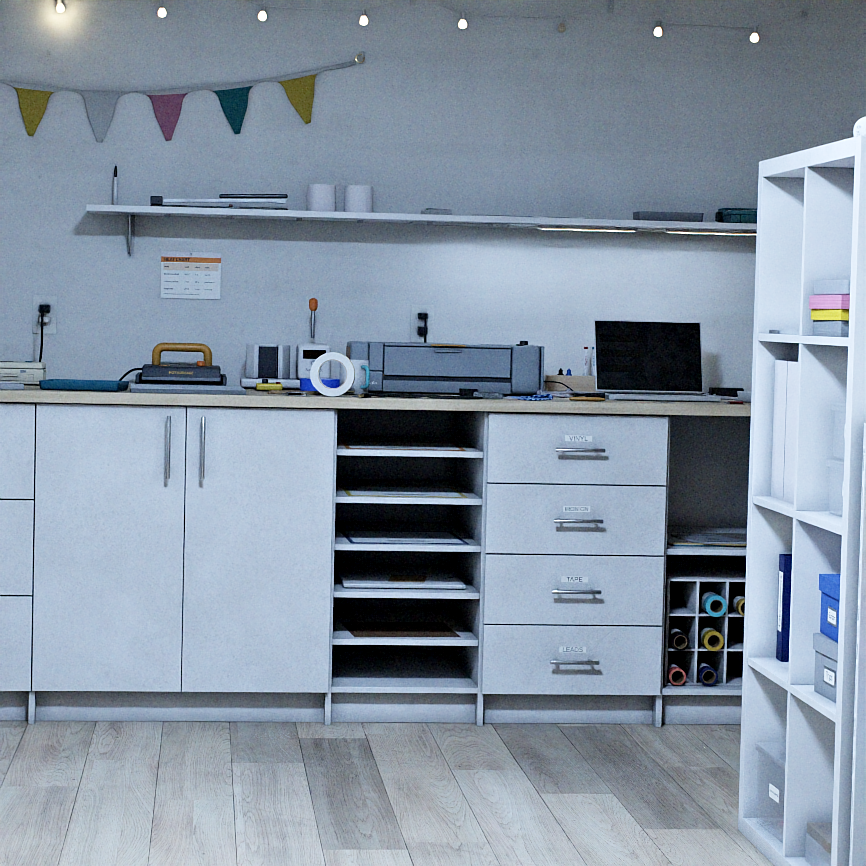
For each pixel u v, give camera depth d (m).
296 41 6.696
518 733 6.068
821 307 4.435
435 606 6.814
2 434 5.973
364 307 6.760
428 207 6.762
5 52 6.613
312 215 6.481
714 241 6.856
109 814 4.994
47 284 6.662
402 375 6.409
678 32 6.809
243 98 6.677
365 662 6.550
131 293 6.688
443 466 6.793
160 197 6.523
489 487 6.112
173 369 6.429
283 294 6.733
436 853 4.707
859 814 4.187
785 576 4.876
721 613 6.256
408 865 4.600
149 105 6.663
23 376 6.347
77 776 5.385
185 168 6.684
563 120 6.789
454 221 6.543
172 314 6.704
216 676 6.066
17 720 6.082
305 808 5.100
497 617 6.134
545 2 6.764
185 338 6.711
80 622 6.021
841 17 6.857
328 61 6.709
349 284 6.751
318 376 6.082
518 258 6.798
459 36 6.744
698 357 6.567
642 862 4.675
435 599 6.813
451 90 6.750
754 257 6.871
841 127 6.875
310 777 5.437
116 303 6.685
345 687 6.121
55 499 5.997
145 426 6.010
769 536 4.931
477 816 5.061
